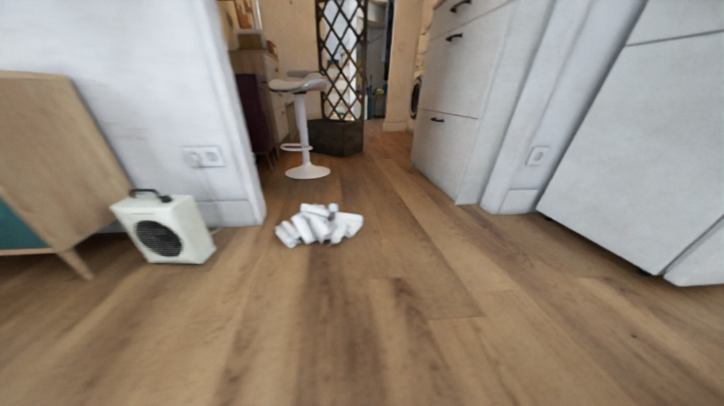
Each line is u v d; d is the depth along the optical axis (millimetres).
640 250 798
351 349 601
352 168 2015
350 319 680
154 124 883
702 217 661
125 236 1097
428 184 1646
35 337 644
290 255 951
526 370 550
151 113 861
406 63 3228
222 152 961
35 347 618
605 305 711
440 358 578
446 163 1387
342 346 608
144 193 1041
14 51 736
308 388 523
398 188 1587
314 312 704
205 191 1056
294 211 1302
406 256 935
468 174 1239
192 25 729
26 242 697
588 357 575
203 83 819
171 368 566
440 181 1474
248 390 521
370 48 5164
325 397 507
